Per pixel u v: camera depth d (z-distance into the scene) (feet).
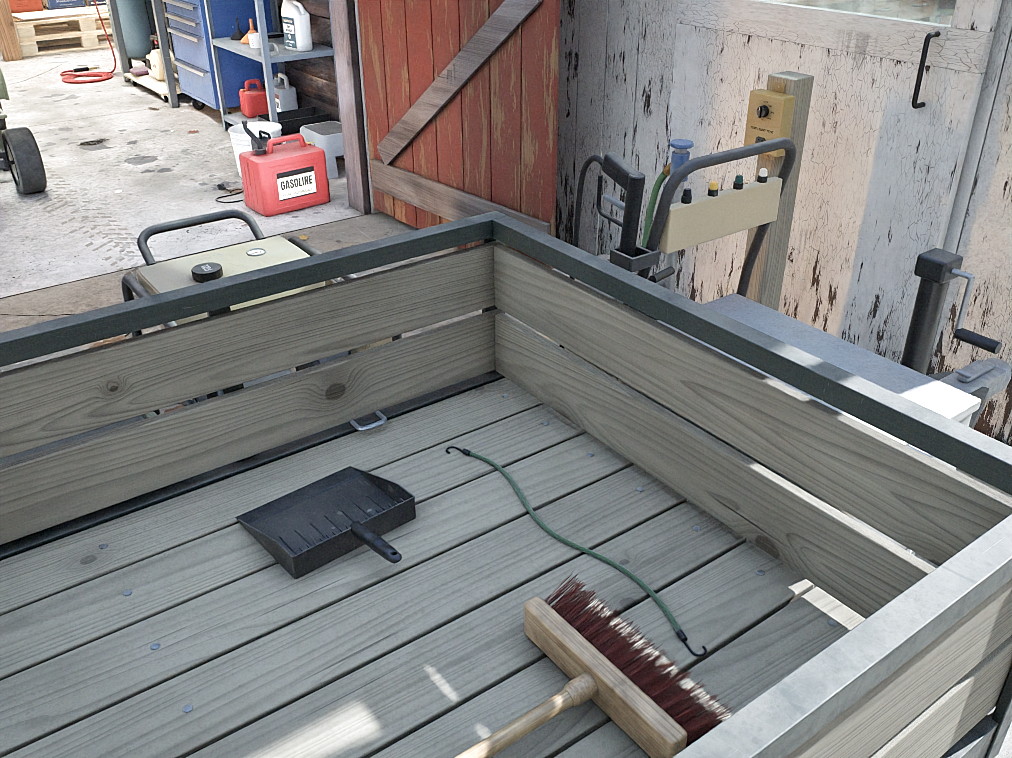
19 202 14.884
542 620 4.241
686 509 5.343
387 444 5.960
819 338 5.816
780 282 8.959
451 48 11.400
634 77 10.874
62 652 4.392
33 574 4.865
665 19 10.207
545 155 10.740
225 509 5.360
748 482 4.849
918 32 7.721
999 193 7.738
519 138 10.990
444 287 6.105
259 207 14.163
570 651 4.094
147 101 21.368
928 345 6.372
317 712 4.064
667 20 10.188
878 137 8.321
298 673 4.263
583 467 5.722
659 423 5.314
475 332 6.433
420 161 12.724
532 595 4.717
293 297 5.470
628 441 5.612
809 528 4.585
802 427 4.425
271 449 5.890
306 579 4.829
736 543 5.083
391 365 6.102
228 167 16.543
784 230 8.652
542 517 5.284
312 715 4.050
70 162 16.917
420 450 5.916
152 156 17.224
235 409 5.520
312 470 5.705
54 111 20.568
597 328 5.530
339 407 5.983
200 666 4.303
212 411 5.430
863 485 4.224
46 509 5.049
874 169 8.451
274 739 3.937
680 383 5.060
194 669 4.285
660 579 4.818
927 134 7.929
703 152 10.105
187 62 19.485
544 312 5.942
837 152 8.719
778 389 4.487
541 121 10.600
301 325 5.561
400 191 13.231
